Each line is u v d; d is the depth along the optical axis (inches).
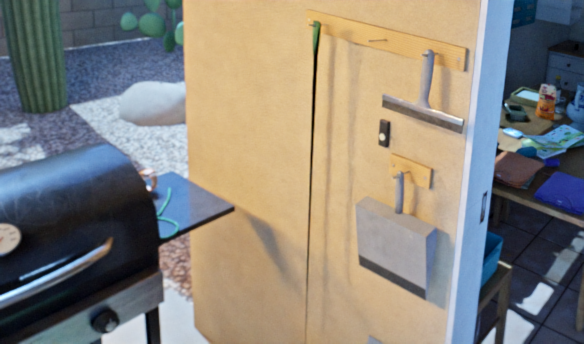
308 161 64.70
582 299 92.36
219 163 74.61
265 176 69.55
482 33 49.59
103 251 48.26
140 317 85.96
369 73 57.50
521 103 124.23
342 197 62.51
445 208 54.79
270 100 66.76
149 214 53.24
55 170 50.95
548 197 80.76
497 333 85.55
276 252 70.76
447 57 51.31
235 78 69.84
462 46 50.90
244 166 71.63
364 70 57.81
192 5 72.53
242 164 71.80
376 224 55.64
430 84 50.75
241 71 68.97
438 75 52.83
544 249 117.58
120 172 53.56
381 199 59.29
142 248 52.72
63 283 46.64
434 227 53.55
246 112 69.67
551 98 115.24
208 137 75.08
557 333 93.19
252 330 76.62
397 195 54.82
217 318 81.18
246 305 76.43
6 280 42.95
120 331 82.68
